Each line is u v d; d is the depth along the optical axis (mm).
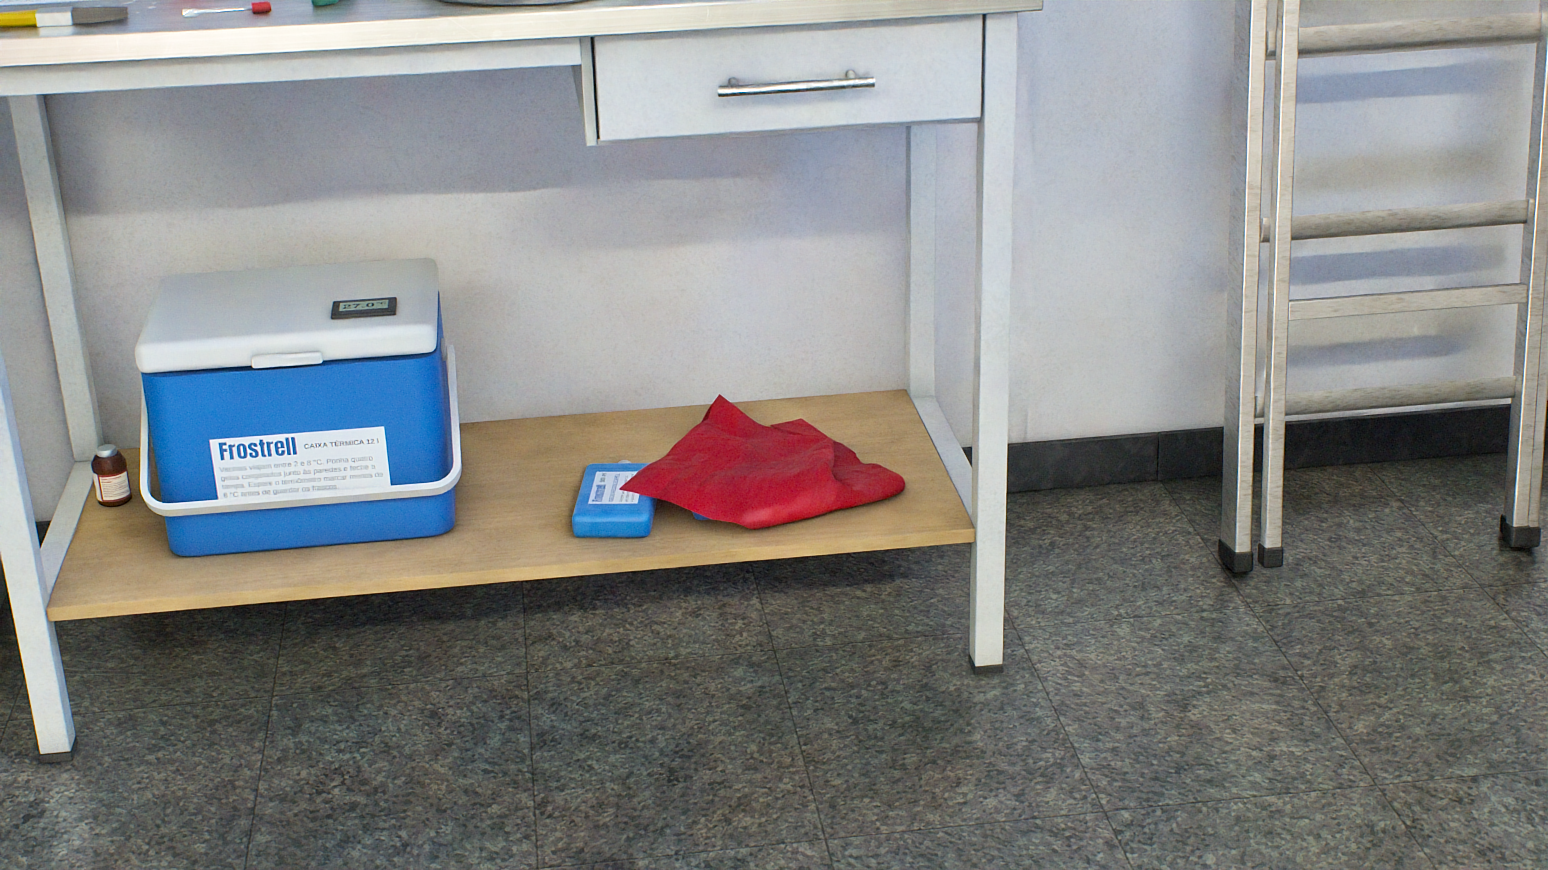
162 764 2480
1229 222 2736
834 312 2940
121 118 2698
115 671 2679
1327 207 2976
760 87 2230
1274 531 2780
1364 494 3048
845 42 2267
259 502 2466
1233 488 2803
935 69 2293
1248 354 2734
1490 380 2783
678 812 2362
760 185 2849
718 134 2310
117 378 2839
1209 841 2289
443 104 2746
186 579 2472
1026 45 2820
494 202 2809
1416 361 3096
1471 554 2873
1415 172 2972
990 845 2291
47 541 2575
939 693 2578
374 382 2459
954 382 3009
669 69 2253
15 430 2343
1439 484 3071
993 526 2532
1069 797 2370
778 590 2828
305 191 2769
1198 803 2354
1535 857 2251
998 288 2406
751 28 2247
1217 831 2305
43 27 2165
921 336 2877
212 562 2510
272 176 2755
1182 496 3056
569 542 2533
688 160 2821
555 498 2644
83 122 2694
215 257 2789
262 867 2289
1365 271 3025
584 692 2602
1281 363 2712
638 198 2834
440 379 2497
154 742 2524
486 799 2395
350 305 2488
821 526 2555
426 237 2816
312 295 2541
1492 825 2305
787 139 2828
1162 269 2980
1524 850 2262
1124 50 2841
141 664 2693
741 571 2880
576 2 2217
